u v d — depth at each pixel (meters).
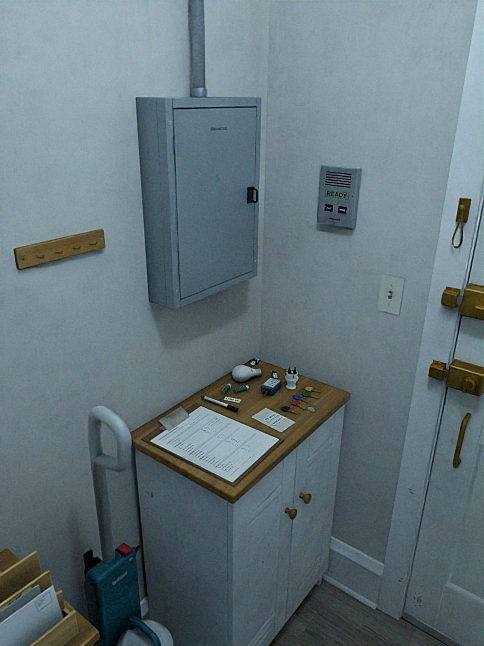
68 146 1.095
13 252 1.059
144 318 1.403
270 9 1.479
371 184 1.459
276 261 1.743
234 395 1.654
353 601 1.962
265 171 1.659
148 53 1.194
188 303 1.382
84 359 1.276
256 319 1.844
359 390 1.702
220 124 1.303
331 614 1.912
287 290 1.753
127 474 1.512
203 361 1.661
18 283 1.085
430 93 1.293
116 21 1.109
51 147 1.066
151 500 1.499
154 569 1.618
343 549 1.953
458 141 1.271
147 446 1.413
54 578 1.387
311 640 1.820
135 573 1.341
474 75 1.206
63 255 1.140
